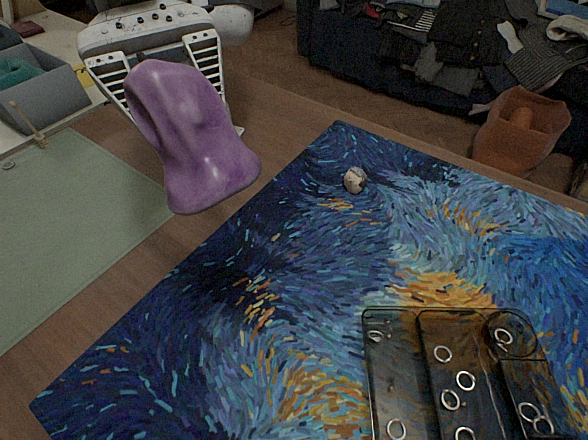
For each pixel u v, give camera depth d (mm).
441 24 1694
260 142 710
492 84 1692
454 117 2021
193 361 423
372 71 2089
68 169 664
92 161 679
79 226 569
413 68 1859
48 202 607
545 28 1643
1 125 768
